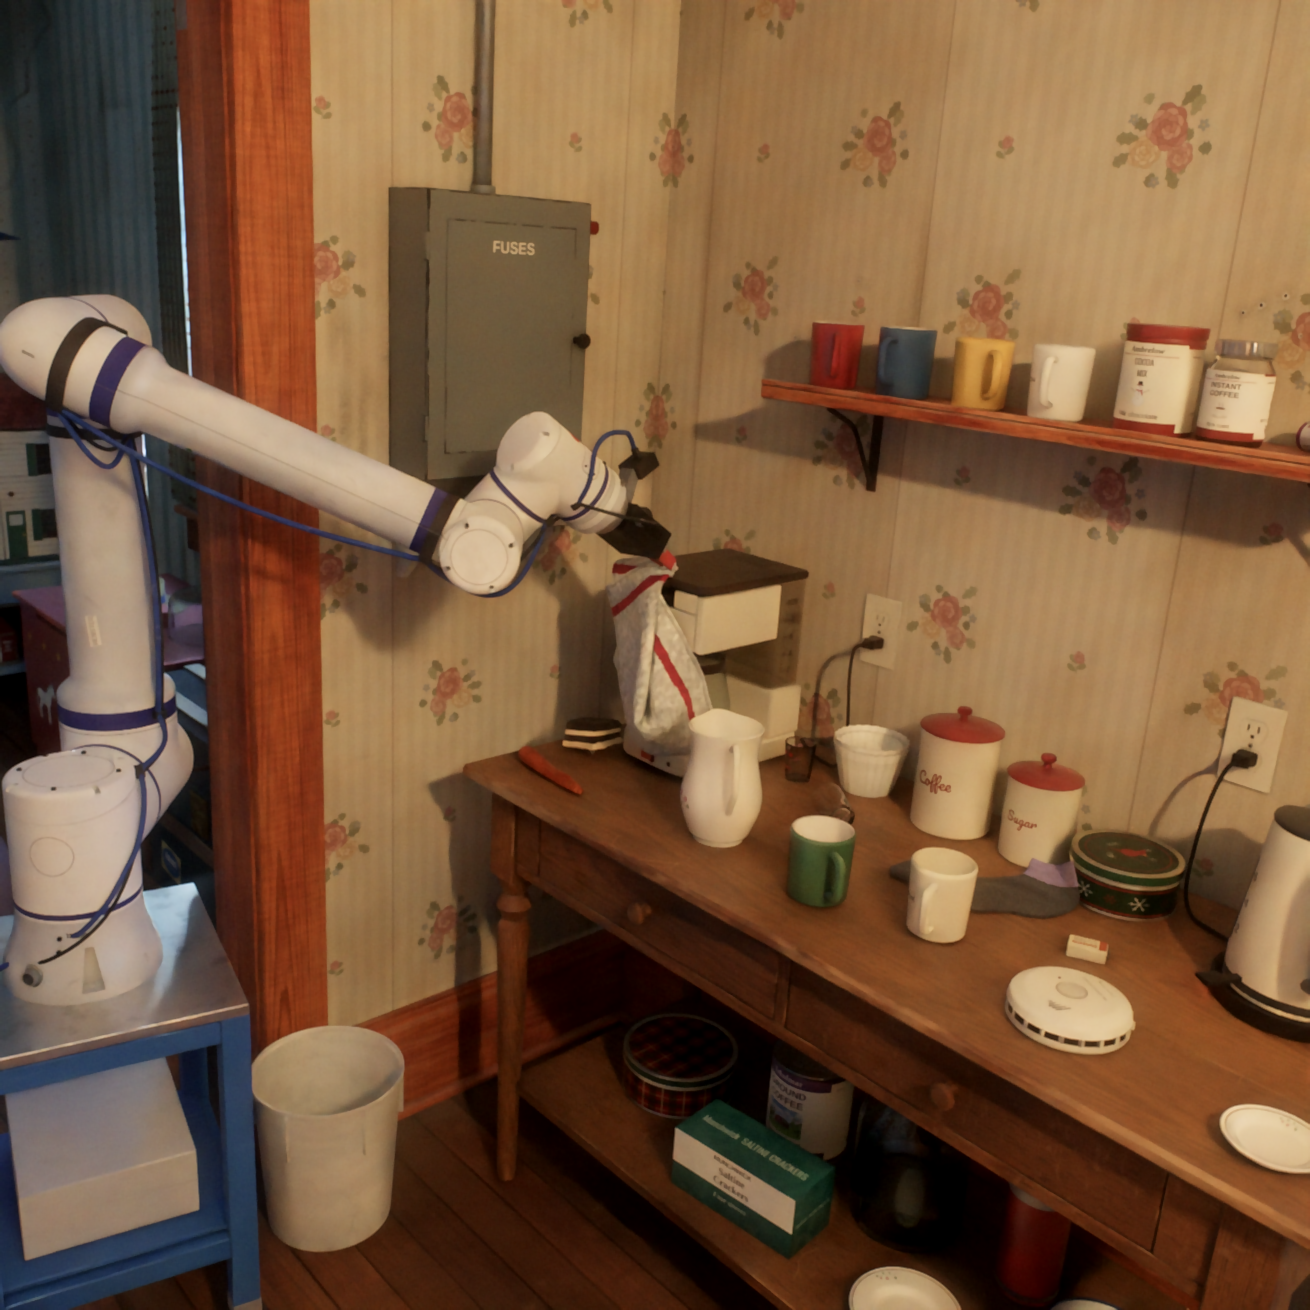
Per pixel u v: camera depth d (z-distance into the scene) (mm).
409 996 2333
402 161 1903
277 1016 2123
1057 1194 1347
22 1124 1798
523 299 1974
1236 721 1654
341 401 1937
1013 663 1893
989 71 1772
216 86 1717
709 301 2232
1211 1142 1218
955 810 1826
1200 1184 1177
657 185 2237
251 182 1740
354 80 1822
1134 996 1462
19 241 4326
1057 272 1744
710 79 2150
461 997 2401
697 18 2151
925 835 1851
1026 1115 1358
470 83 1945
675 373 2322
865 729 2038
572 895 1908
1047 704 1861
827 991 1547
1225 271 1581
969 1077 1407
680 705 1907
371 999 2275
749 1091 2164
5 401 4135
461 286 1895
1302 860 1375
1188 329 1522
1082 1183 1319
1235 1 1523
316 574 1960
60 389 1514
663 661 1905
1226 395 1478
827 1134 1977
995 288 1818
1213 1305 1220
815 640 2173
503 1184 2202
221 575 1951
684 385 2310
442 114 1927
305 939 2121
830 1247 1829
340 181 1846
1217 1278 1213
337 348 1910
